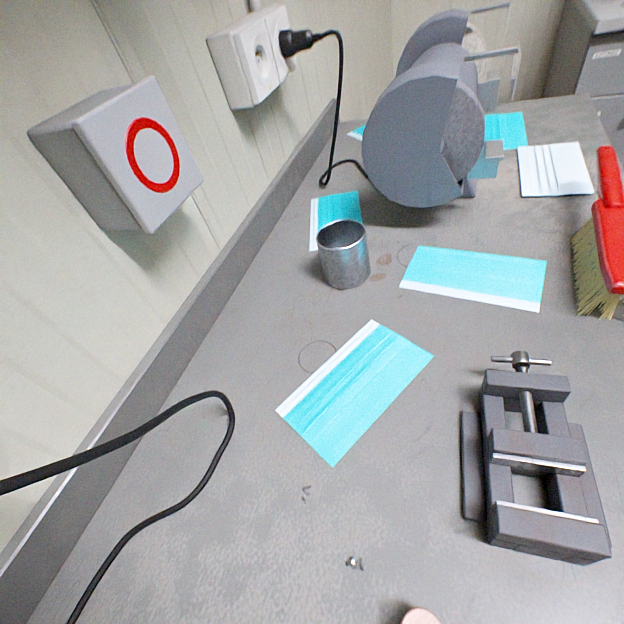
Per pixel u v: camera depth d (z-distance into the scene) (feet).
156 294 1.445
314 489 1.109
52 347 1.080
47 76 0.995
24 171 0.965
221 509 1.131
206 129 1.626
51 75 1.004
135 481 1.261
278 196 2.213
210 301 1.682
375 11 4.106
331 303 1.647
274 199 2.169
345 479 1.109
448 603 0.863
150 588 1.025
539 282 1.456
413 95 1.375
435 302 1.514
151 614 0.982
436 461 1.086
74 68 1.060
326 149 2.831
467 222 1.827
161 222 1.130
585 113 2.314
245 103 1.718
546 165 1.982
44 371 1.065
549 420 1.008
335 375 1.362
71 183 1.050
